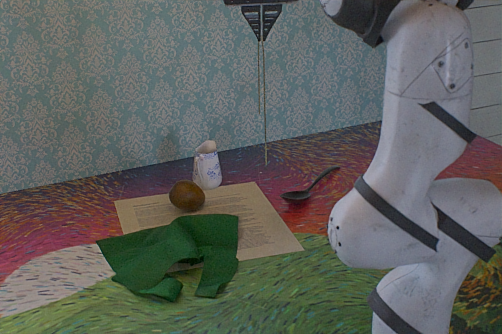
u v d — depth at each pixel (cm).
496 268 155.9
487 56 260.5
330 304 145.0
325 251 163.8
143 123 204.9
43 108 191.5
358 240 97.1
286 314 142.2
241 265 159.1
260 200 187.8
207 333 137.1
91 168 203.0
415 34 90.2
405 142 94.7
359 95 232.9
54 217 181.4
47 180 198.8
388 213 96.4
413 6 92.4
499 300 145.1
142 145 207.1
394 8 91.3
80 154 200.2
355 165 207.0
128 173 205.0
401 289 105.9
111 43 193.1
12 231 175.2
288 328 138.1
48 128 193.9
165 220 178.8
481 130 271.9
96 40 191.1
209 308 144.5
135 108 202.3
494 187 103.4
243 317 141.6
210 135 215.2
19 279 155.6
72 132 197.1
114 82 197.2
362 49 227.3
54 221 179.5
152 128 206.6
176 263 160.3
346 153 215.1
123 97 199.7
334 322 139.5
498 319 139.4
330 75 225.6
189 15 199.5
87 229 175.4
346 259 99.8
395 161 96.2
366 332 136.5
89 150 200.9
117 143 203.7
